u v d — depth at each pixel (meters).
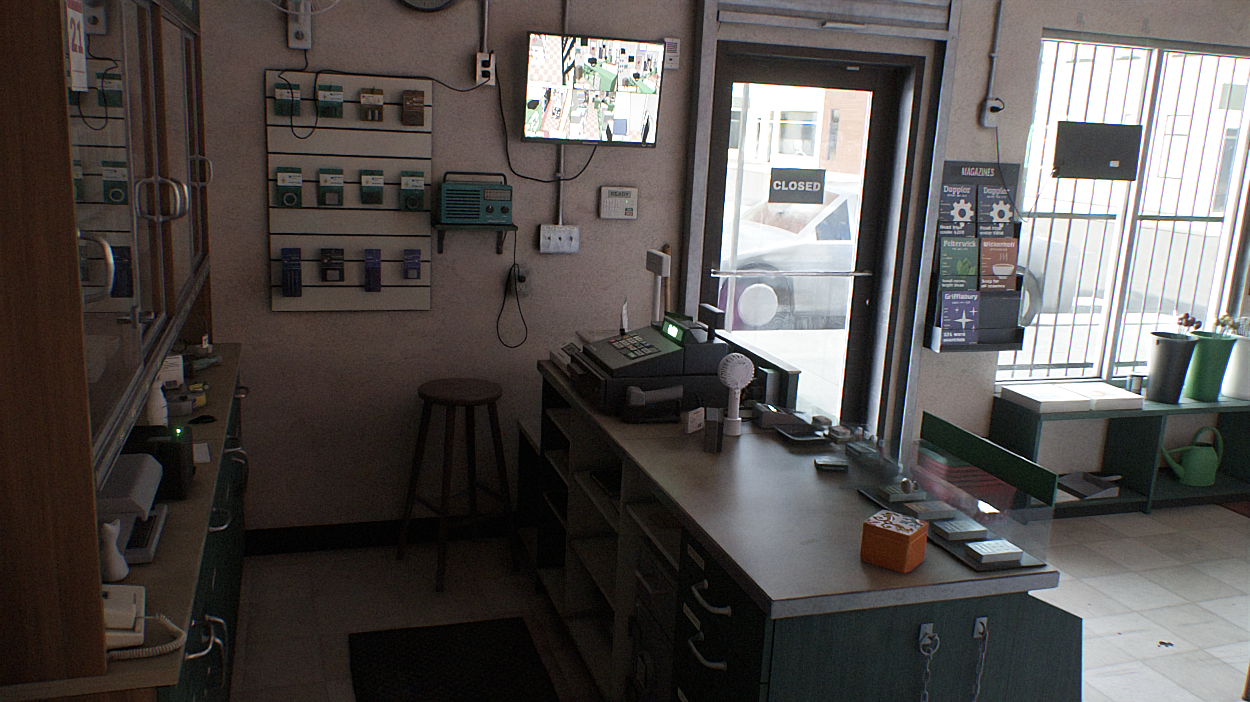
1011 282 4.828
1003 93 4.711
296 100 3.756
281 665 3.331
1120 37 4.895
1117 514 5.098
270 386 4.007
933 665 2.095
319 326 4.012
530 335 4.283
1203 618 4.008
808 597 1.937
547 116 4.002
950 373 4.974
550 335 4.310
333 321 4.024
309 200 3.877
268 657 3.375
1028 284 10.374
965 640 2.106
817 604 1.943
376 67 3.861
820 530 2.261
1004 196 4.816
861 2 4.318
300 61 3.776
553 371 3.564
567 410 3.746
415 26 3.870
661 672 2.668
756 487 2.512
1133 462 5.187
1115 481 5.304
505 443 4.357
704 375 3.144
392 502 4.264
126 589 1.805
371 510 4.245
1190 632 3.885
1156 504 5.173
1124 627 3.898
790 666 1.985
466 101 3.989
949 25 4.454
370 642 3.488
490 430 4.324
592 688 3.290
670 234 4.371
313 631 3.558
